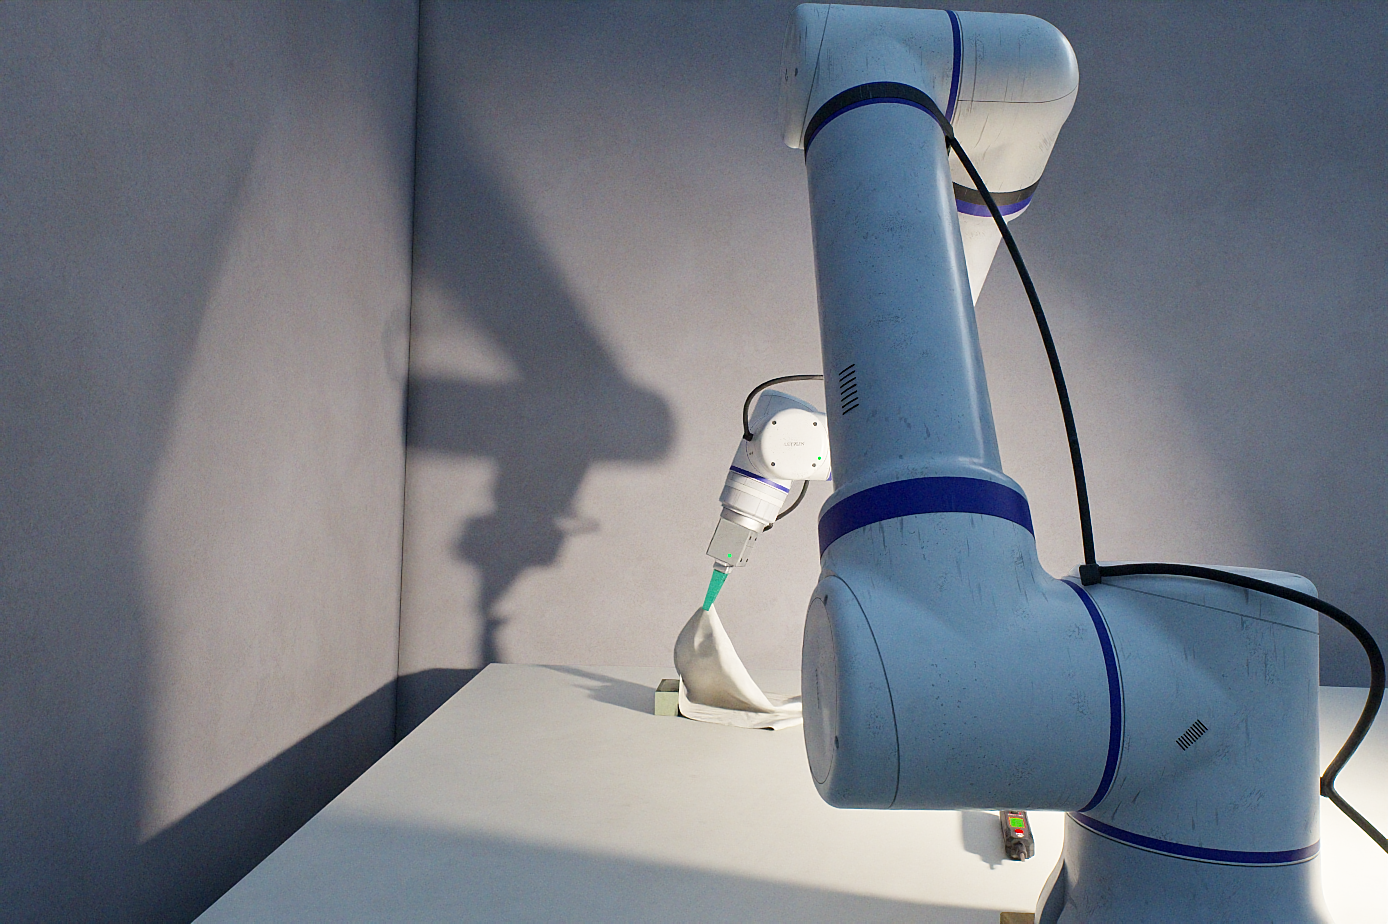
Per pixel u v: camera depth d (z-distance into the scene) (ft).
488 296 6.766
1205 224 6.852
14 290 2.825
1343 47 6.905
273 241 4.528
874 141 2.832
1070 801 2.126
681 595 6.719
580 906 2.667
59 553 3.051
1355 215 6.869
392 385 6.385
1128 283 6.832
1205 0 6.902
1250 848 2.059
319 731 5.266
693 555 6.729
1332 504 6.802
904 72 2.975
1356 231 6.865
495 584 6.703
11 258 2.810
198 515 3.897
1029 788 2.086
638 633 6.706
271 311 4.522
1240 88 6.886
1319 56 6.901
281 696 4.753
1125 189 6.852
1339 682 6.764
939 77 3.049
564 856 3.019
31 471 2.913
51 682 3.034
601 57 6.830
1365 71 6.902
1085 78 6.873
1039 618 2.128
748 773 3.937
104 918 3.360
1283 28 6.904
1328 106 6.890
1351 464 6.813
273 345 4.552
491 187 6.790
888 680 2.026
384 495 6.275
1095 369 6.809
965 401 2.438
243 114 4.208
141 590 3.509
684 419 6.758
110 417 3.295
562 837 3.179
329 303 5.241
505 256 6.776
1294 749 2.089
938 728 2.022
